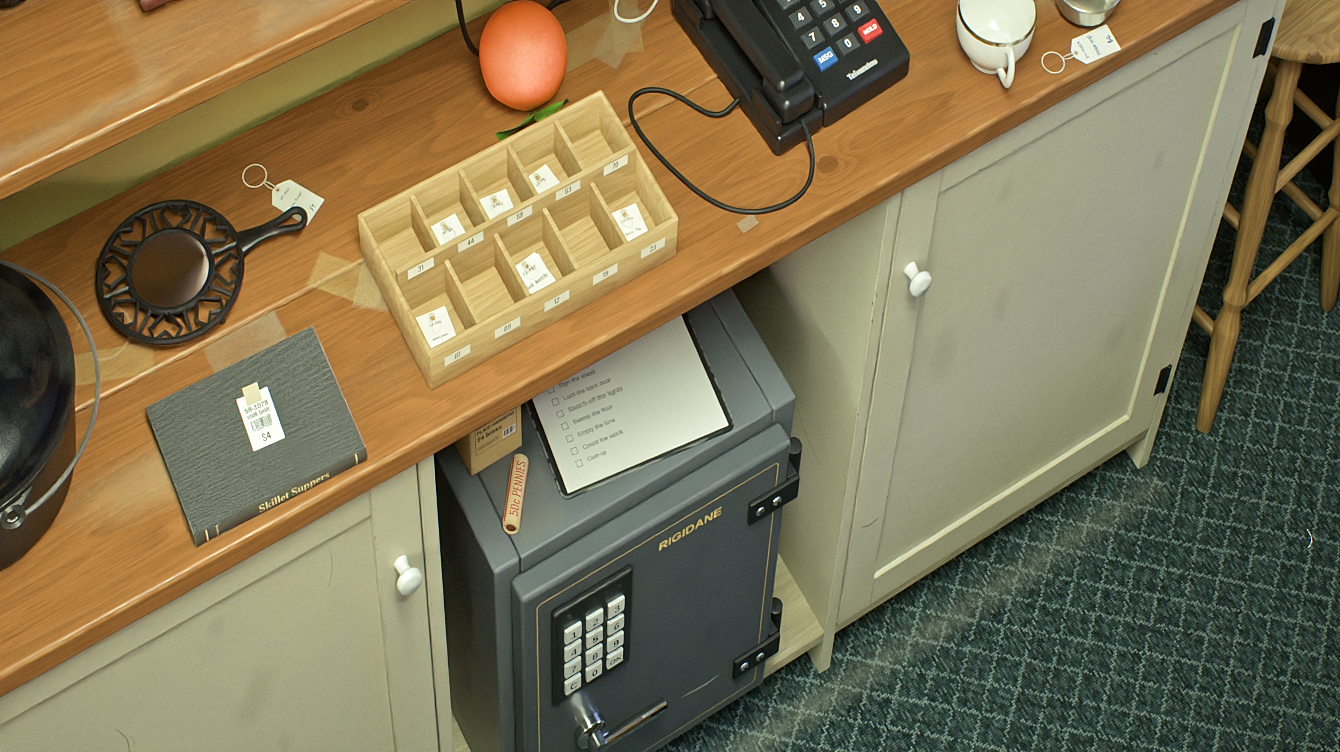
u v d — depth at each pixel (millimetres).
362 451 2171
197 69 1962
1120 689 3124
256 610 2260
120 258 2300
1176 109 2701
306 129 2396
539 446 2578
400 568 2331
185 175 2358
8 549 2082
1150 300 2991
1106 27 2507
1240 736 3093
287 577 2254
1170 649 3159
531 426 2591
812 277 2700
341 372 2237
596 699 2740
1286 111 3004
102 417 2200
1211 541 3253
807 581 3045
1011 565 3221
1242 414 3369
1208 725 3100
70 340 2112
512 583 2509
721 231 2344
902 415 2792
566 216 2321
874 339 2619
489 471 2558
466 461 2551
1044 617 3179
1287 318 3464
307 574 2271
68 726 2201
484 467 2558
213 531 2124
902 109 2439
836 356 2711
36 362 2076
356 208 2344
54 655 2078
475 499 2538
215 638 2249
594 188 2306
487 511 2531
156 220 2327
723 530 2655
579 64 2456
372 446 2193
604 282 2281
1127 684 3128
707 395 2616
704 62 2464
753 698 3098
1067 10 2486
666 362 2638
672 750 3053
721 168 2388
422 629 2448
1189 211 2875
